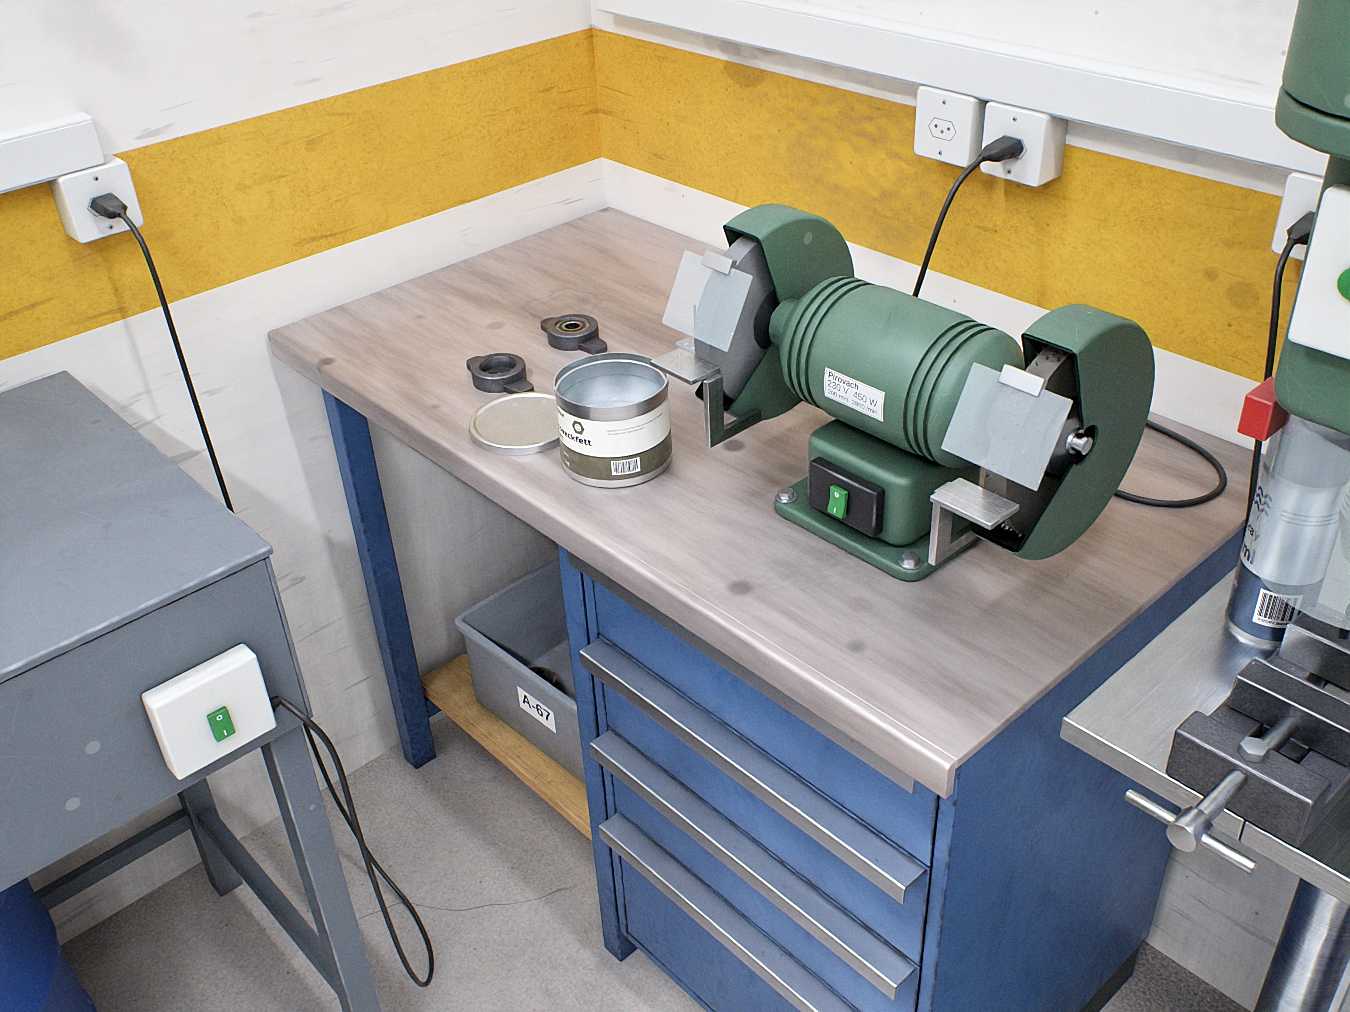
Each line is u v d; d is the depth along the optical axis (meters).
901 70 1.564
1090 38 1.407
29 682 1.158
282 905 1.828
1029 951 1.496
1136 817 1.578
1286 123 0.709
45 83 1.516
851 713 1.146
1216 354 1.450
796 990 1.490
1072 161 1.486
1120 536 1.333
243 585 1.275
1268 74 1.281
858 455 1.298
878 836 1.282
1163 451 1.464
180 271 1.720
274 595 1.307
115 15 1.539
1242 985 1.825
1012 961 1.467
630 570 1.334
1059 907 1.508
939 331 1.206
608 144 2.113
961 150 1.540
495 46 1.916
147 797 1.296
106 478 1.393
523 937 1.993
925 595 1.266
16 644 1.162
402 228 1.930
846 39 1.607
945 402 1.178
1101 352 1.105
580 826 1.981
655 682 1.485
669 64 1.925
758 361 1.407
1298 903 1.376
